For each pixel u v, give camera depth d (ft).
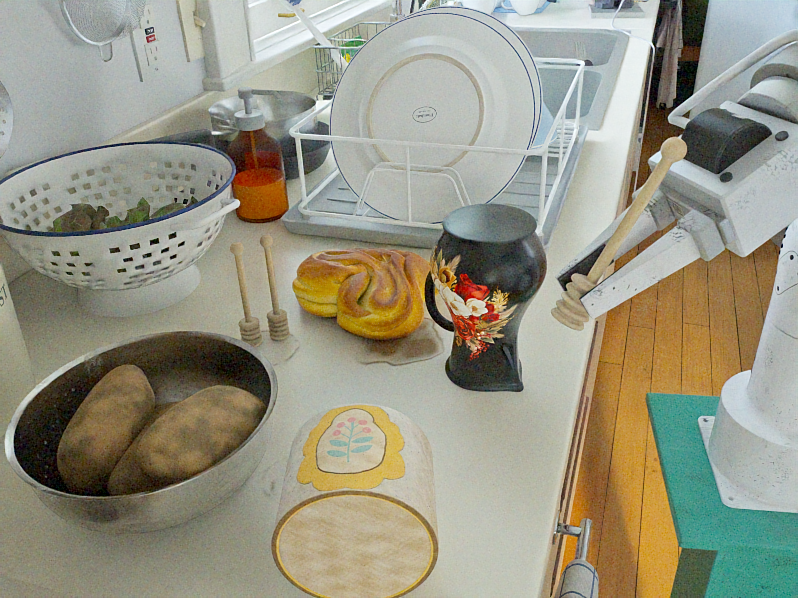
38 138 2.876
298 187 3.492
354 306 2.297
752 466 2.250
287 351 2.316
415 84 2.904
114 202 2.870
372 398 2.097
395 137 2.924
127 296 2.515
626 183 8.268
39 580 1.597
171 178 2.880
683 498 2.317
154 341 1.973
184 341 1.981
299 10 4.466
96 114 3.158
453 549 1.628
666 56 10.568
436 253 1.953
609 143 3.865
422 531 1.397
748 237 1.209
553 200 3.213
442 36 2.909
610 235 1.304
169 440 1.540
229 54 3.923
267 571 1.596
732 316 7.845
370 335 2.310
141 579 1.589
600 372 7.082
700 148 1.213
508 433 1.950
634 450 6.143
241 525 1.710
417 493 1.411
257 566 1.608
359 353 2.292
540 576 1.566
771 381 2.177
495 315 1.936
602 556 5.230
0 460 1.930
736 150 1.181
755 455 2.227
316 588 1.482
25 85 2.782
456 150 2.851
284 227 3.111
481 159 2.836
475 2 6.732
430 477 1.519
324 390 2.137
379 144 2.751
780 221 1.215
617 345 7.460
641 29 6.308
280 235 3.045
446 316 2.460
